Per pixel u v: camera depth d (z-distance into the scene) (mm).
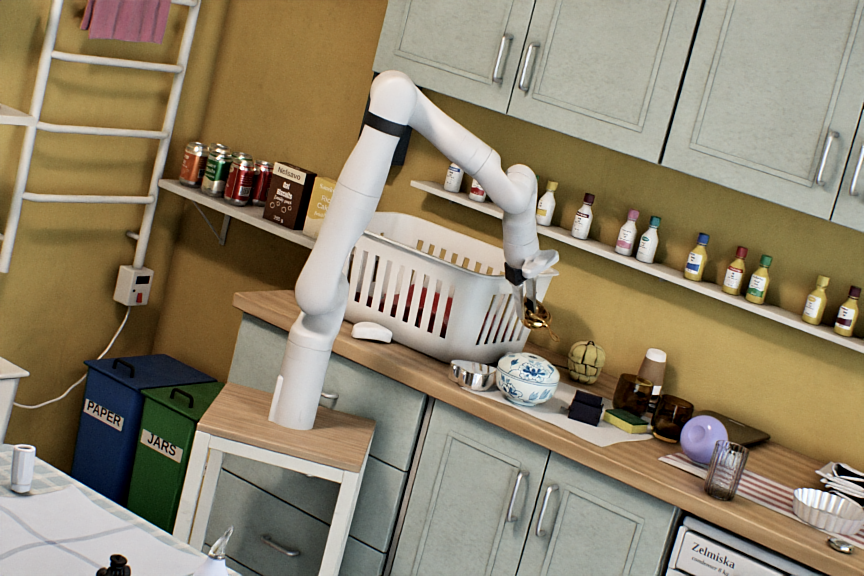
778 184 3416
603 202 4016
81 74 4331
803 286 3728
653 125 3578
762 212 3781
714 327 3856
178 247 4818
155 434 4404
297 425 3453
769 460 3609
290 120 4568
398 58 3960
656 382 3866
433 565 3593
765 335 3783
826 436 3703
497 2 3797
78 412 4720
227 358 4719
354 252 4009
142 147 4593
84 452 4566
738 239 3816
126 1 4236
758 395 3796
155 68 4395
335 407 3737
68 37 4256
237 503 3911
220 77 4711
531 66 3750
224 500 3935
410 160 4340
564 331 4086
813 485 3501
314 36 4514
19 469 2427
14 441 4554
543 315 3658
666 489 3244
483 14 3820
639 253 3889
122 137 4520
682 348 3904
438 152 4289
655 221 3874
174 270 4829
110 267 4641
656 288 3940
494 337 3869
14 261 4350
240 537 3908
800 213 3728
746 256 3806
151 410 4408
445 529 3573
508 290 3740
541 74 3732
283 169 4341
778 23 3407
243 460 3897
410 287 4092
